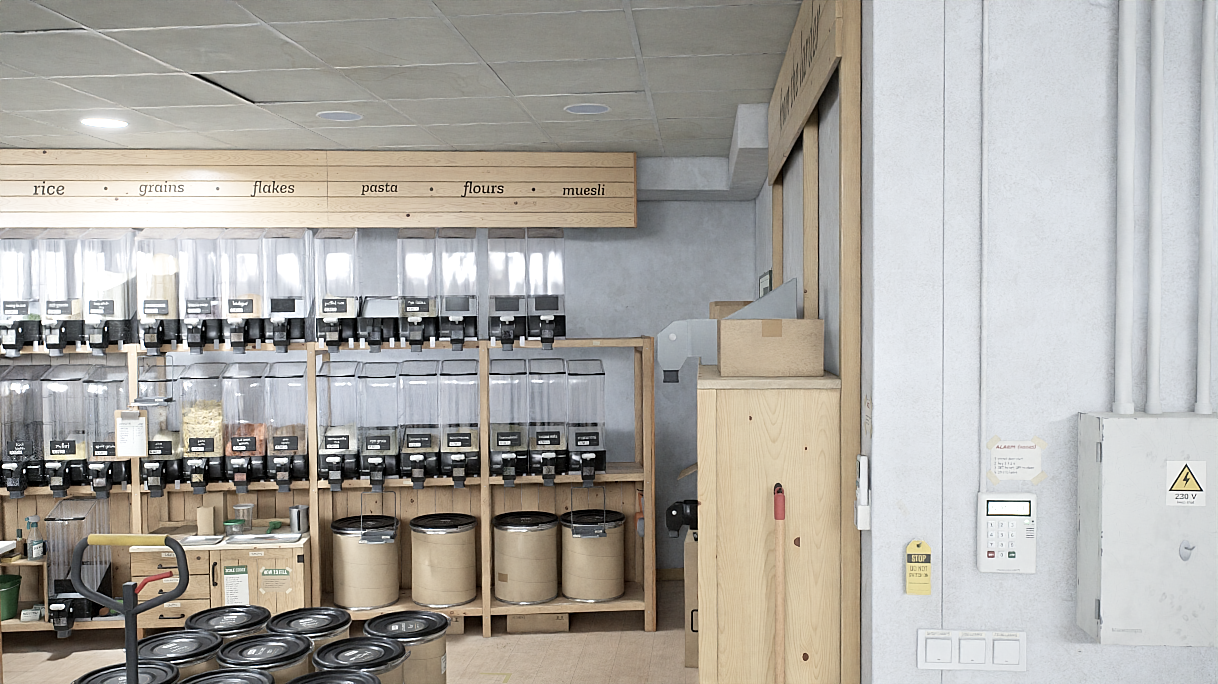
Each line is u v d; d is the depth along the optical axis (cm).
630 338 588.6
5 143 550.9
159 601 285.5
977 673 218.1
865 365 227.6
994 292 214.7
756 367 244.1
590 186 593.1
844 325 232.8
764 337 243.6
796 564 237.3
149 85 415.8
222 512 567.3
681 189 620.2
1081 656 215.8
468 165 586.4
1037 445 214.9
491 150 588.2
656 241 680.1
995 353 215.2
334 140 550.1
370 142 557.4
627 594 593.9
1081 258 212.7
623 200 595.1
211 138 539.8
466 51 366.4
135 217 571.1
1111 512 201.2
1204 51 205.4
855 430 233.4
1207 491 199.3
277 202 577.7
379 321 548.6
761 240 621.9
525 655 539.1
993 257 214.4
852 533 234.4
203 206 574.2
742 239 685.2
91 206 568.8
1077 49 211.2
